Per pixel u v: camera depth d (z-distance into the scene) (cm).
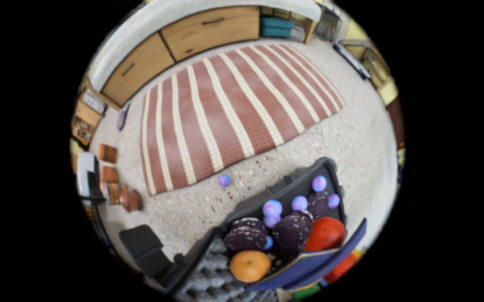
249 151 34.6
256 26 43.8
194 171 33.9
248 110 38.9
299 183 19.6
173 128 39.4
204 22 32.4
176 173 34.0
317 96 39.3
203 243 9.9
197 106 41.2
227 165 33.7
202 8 20.7
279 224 14.2
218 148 35.5
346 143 32.9
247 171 33.8
